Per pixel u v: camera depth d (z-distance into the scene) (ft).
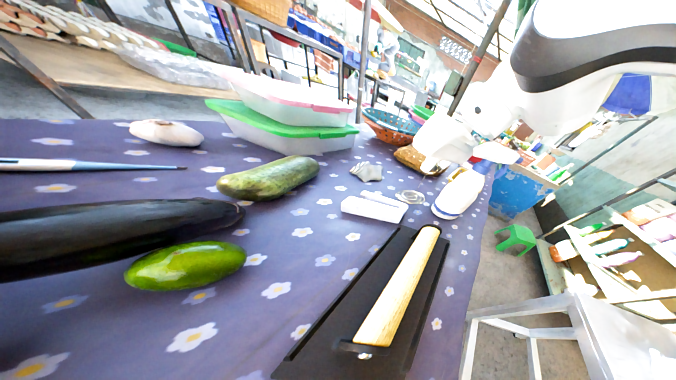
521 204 5.407
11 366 0.300
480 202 1.735
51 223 0.297
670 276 2.915
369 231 0.859
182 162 0.723
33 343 0.323
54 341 0.332
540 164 5.493
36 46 2.331
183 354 0.380
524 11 4.708
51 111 2.480
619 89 6.298
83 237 0.314
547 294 4.023
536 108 0.609
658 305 2.807
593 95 0.526
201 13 5.076
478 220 1.426
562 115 0.612
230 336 0.426
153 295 0.424
